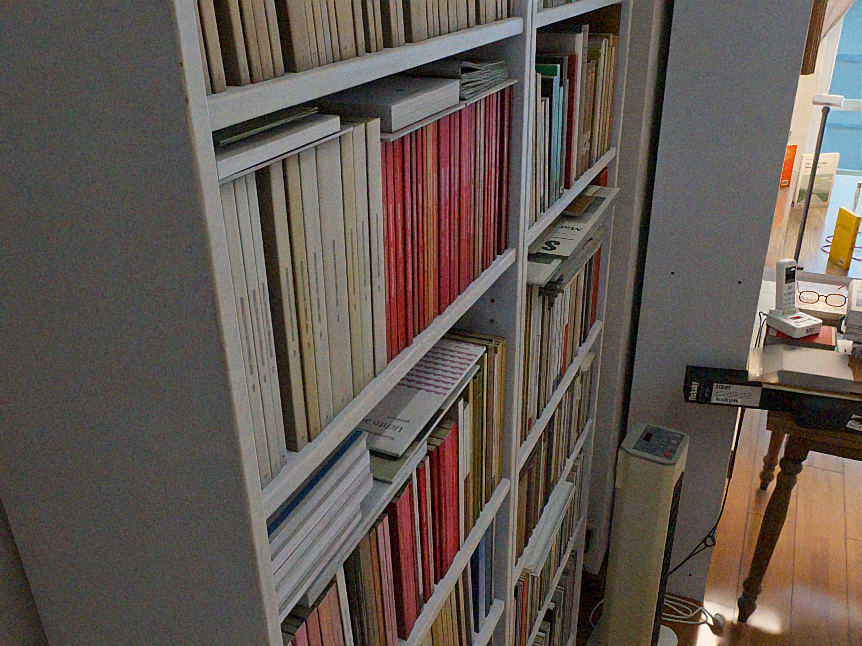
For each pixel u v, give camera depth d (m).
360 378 0.707
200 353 0.505
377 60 0.618
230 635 0.626
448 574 1.029
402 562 0.875
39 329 0.567
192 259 0.474
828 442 1.881
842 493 2.789
